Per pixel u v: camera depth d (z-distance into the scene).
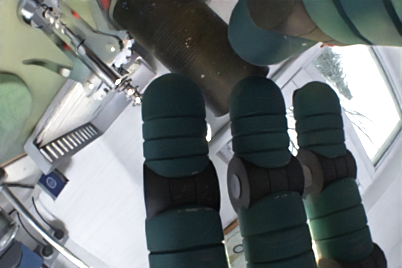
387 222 0.947
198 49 0.227
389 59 0.810
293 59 0.640
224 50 0.229
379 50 0.794
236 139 0.087
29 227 0.628
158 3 0.209
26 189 0.473
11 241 0.311
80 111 0.415
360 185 0.941
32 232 0.623
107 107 0.617
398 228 0.990
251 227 0.074
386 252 1.040
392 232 0.987
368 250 0.067
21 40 0.135
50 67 0.148
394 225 0.971
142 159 0.707
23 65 0.163
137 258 0.808
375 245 0.072
